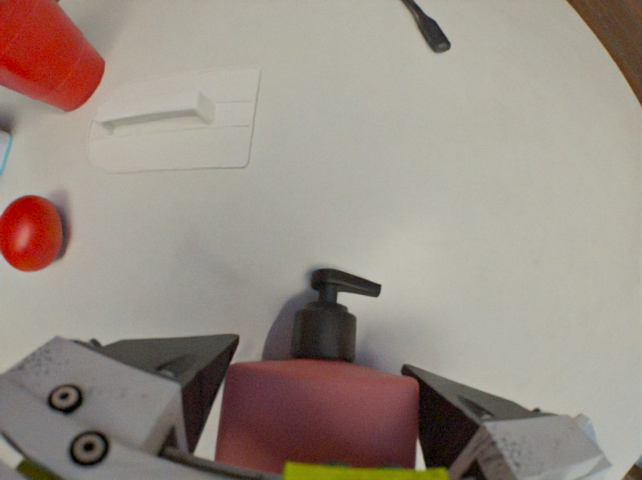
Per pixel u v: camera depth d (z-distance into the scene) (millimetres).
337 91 164
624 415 169
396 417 86
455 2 170
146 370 56
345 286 144
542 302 166
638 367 171
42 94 118
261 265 160
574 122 171
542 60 172
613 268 170
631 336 170
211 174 160
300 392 88
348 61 165
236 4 163
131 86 156
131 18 160
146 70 159
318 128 163
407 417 86
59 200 155
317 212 162
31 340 151
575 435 53
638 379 170
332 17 165
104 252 156
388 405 88
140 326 156
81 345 54
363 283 145
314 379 91
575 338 167
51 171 155
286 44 164
